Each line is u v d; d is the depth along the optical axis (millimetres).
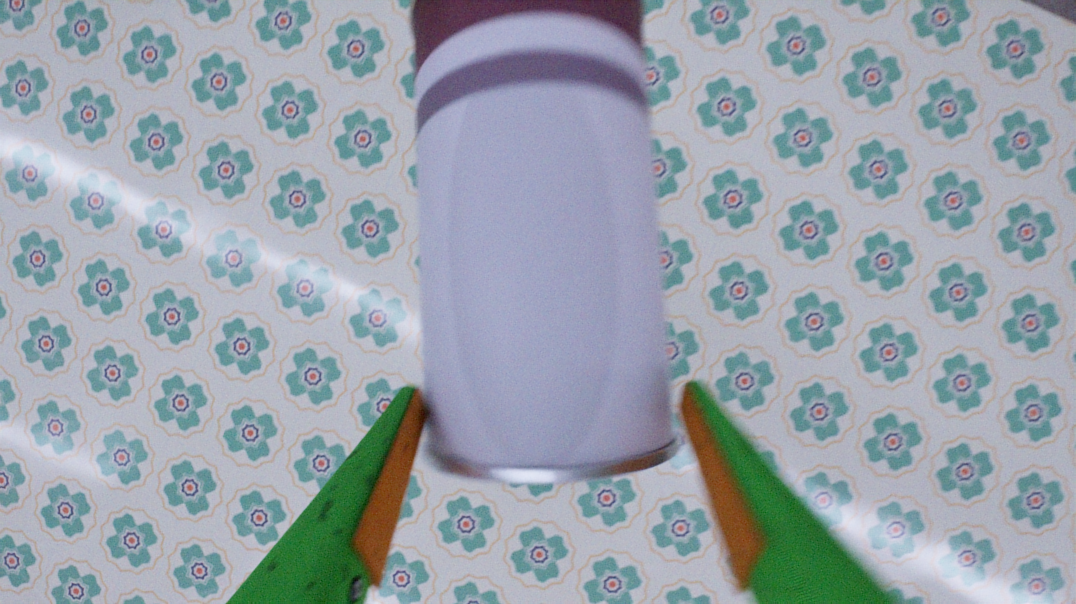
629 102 101
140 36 316
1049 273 302
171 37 315
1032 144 300
